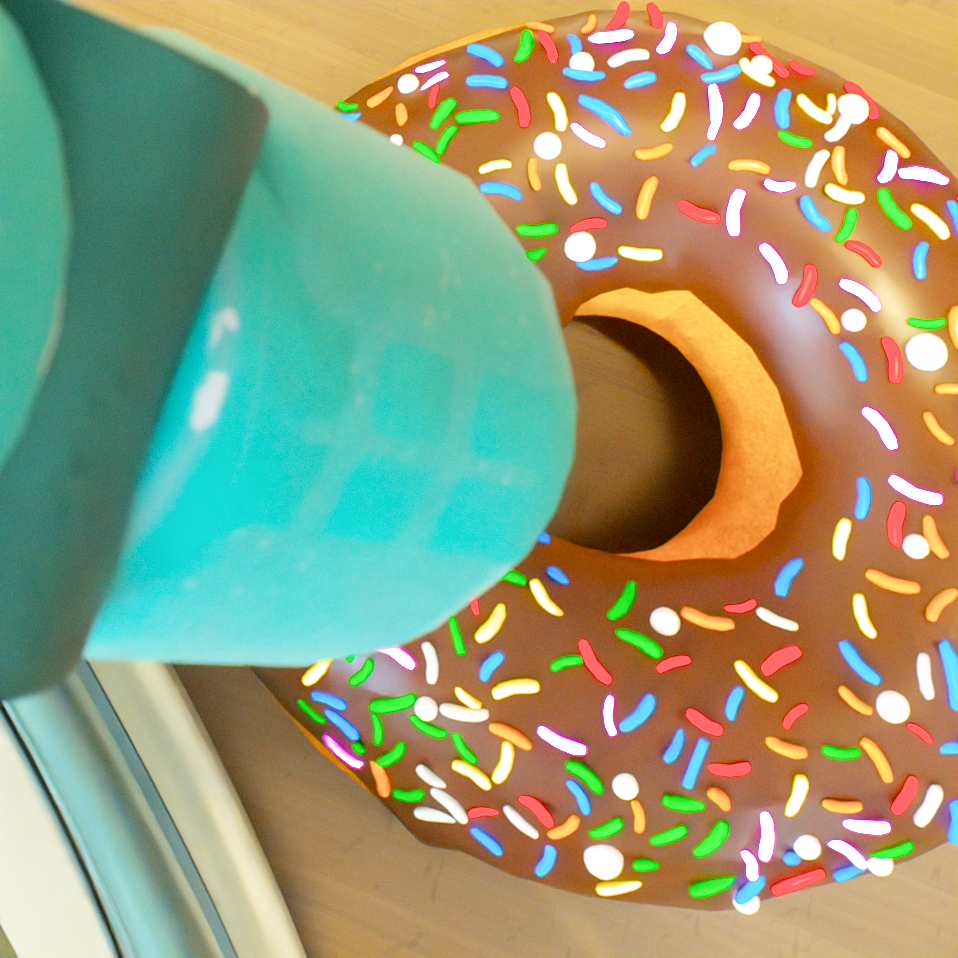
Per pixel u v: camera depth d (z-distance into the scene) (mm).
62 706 129
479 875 178
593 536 187
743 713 137
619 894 145
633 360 192
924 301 149
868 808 135
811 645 140
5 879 134
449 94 157
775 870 139
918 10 204
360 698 142
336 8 203
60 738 127
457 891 178
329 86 200
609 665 141
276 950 151
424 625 50
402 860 178
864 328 150
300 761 181
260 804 179
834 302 151
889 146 154
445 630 141
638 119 151
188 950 125
